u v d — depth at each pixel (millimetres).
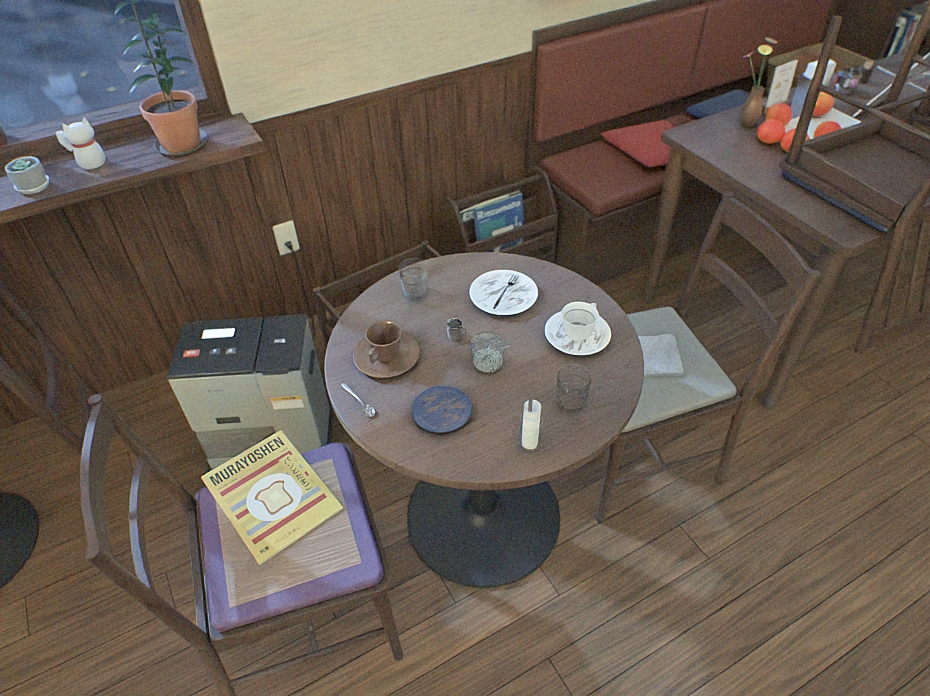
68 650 1754
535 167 2577
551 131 2565
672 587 1838
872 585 1830
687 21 2564
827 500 2016
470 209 2507
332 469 1603
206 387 1868
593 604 1809
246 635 1376
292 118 2103
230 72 1932
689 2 2577
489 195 2496
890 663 1688
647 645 1731
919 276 2724
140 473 1389
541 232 2715
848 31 3031
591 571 1875
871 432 2187
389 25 2077
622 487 2062
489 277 1666
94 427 1256
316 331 2574
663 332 1904
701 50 2694
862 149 1984
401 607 1815
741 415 1819
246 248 2305
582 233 2518
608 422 1357
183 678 1699
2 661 1738
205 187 2102
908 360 2405
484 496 1868
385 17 2056
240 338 1923
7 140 1818
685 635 1747
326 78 2082
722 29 2679
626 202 2446
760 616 1777
